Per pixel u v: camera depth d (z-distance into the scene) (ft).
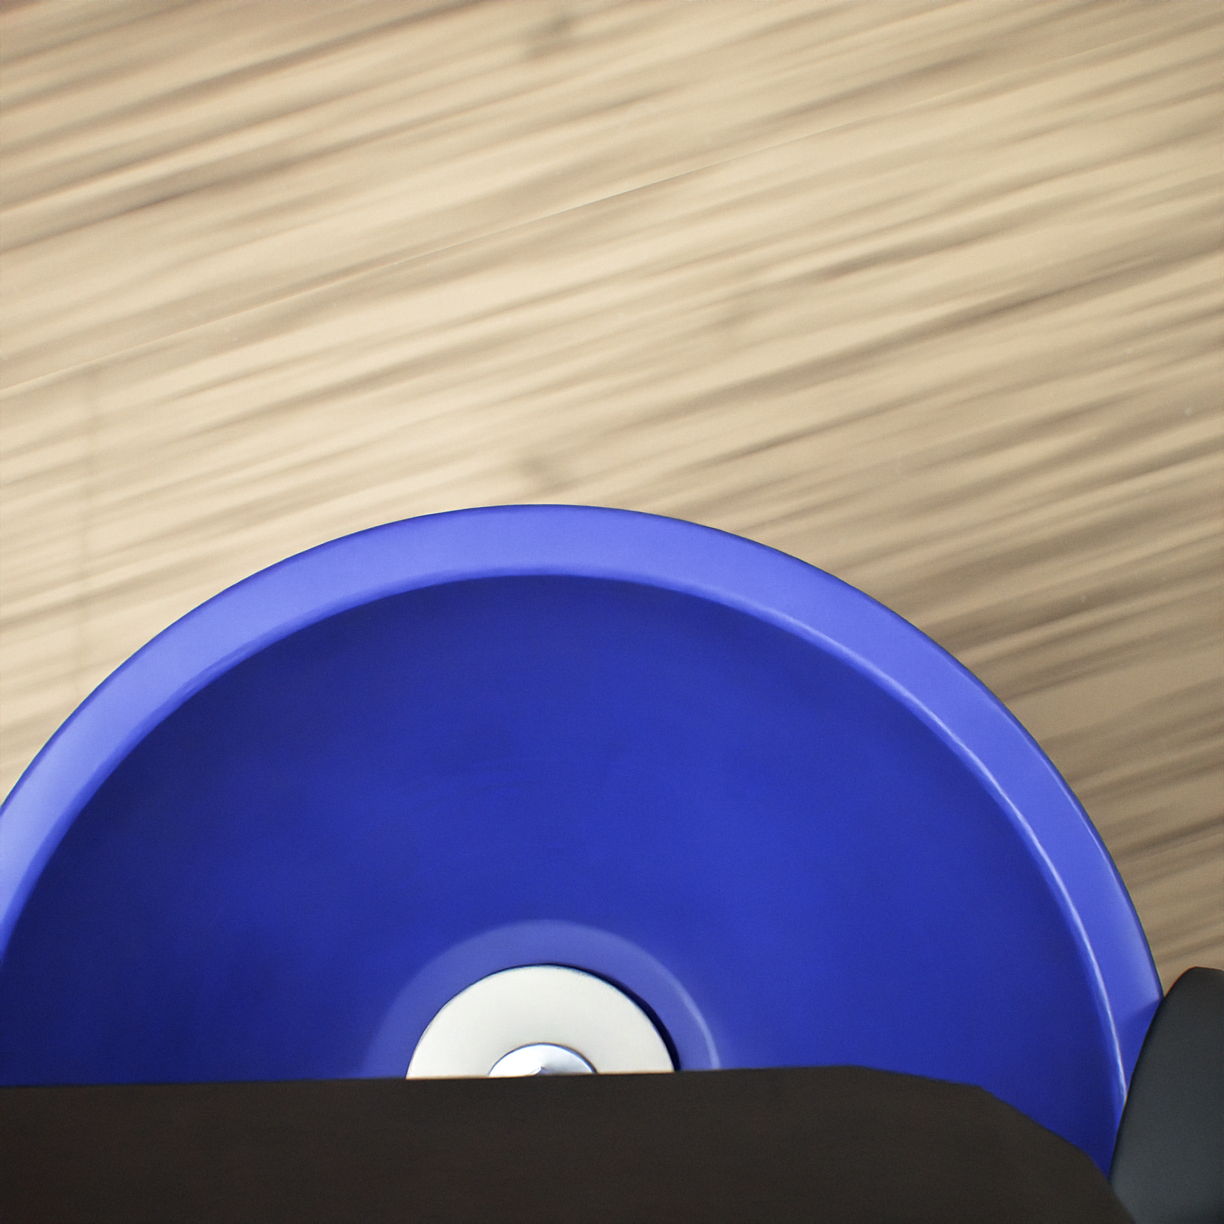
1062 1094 0.895
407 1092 0.291
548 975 0.996
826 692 0.894
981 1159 0.271
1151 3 1.258
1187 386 1.254
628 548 0.853
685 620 0.888
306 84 1.250
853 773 0.922
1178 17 1.258
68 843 0.860
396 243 1.249
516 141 1.251
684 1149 0.271
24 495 1.243
